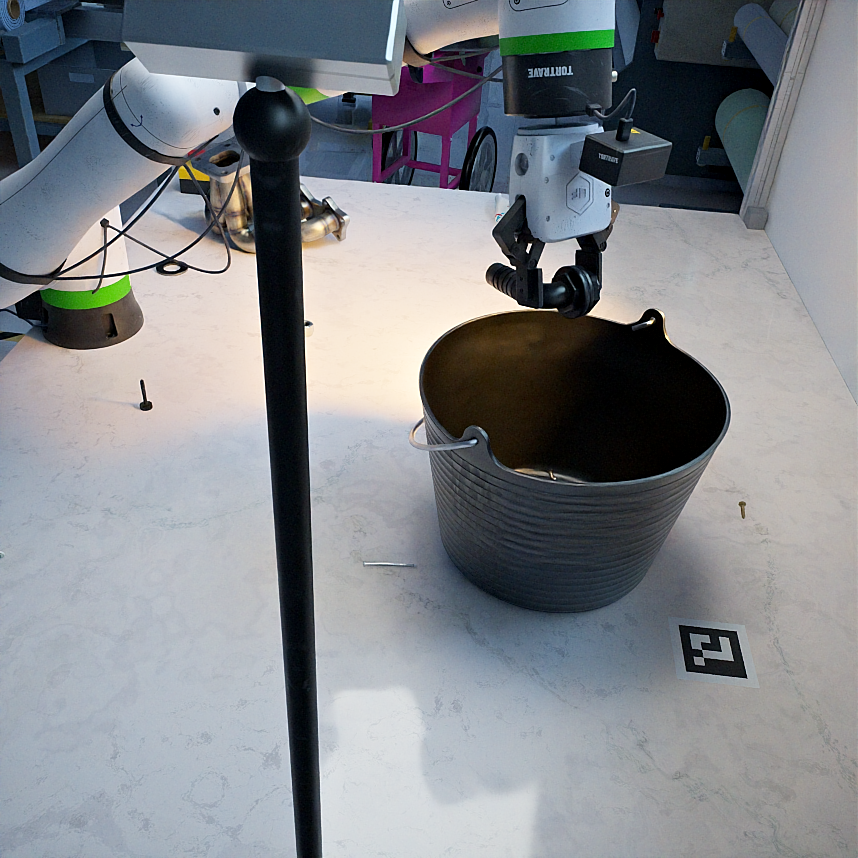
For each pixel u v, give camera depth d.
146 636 0.924
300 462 0.400
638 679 0.915
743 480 1.189
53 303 1.330
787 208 1.749
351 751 0.830
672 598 1.009
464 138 4.386
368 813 0.781
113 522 1.058
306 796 0.561
